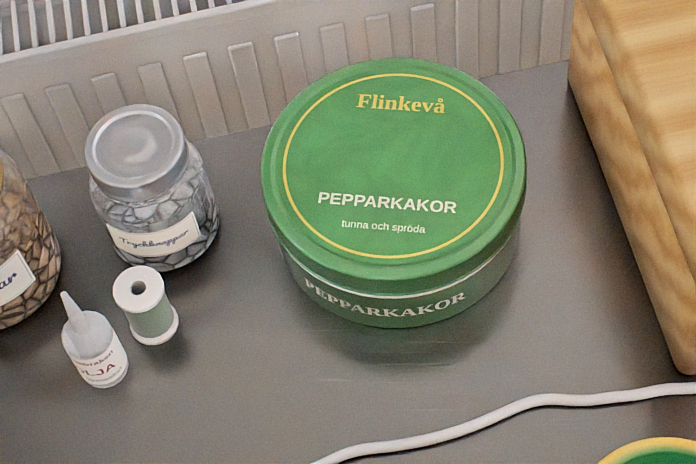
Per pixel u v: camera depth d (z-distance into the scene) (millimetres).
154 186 698
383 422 716
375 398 723
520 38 1044
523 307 747
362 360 734
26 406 726
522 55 1068
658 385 716
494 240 703
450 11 1000
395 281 691
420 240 701
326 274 703
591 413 715
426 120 738
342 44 997
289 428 715
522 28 1038
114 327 748
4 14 957
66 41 931
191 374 733
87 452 711
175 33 945
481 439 709
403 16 991
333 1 958
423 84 751
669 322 714
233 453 709
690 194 636
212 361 736
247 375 732
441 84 750
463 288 724
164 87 988
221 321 748
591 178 788
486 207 709
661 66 673
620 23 688
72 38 933
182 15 939
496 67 1073
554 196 783
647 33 684
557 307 747
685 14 690
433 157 726
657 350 732
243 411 721
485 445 708
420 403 721
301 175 723
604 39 712
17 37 935
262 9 947
